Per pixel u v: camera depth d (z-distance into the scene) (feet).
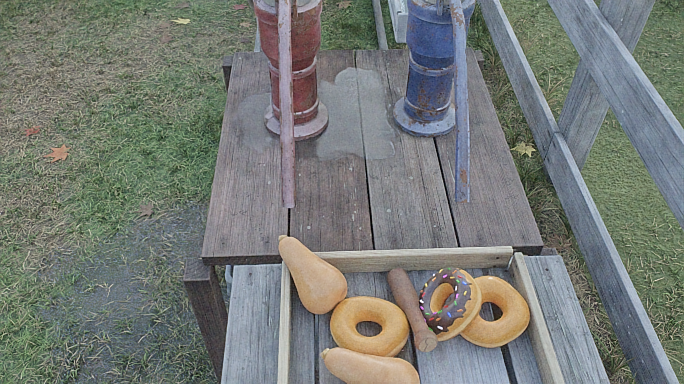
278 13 3.203
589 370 2.391
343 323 2.400
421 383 2.350
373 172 3.908
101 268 5.846
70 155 7.026
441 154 4.036
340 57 4.881
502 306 2.497
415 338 2.280
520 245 3.474
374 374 2.163
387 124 4.264
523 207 3.688
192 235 6.150
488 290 2.518
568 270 5.845
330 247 3.458
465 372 2.383
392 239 3.502
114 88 7.993
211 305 3.613
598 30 5.231
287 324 2.392
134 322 5.413
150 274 5.788
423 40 3.661
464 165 3.164
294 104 3.999
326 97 4.491
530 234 3.532
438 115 4.139
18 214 6.341
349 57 4.882
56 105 7.709
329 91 4.546
